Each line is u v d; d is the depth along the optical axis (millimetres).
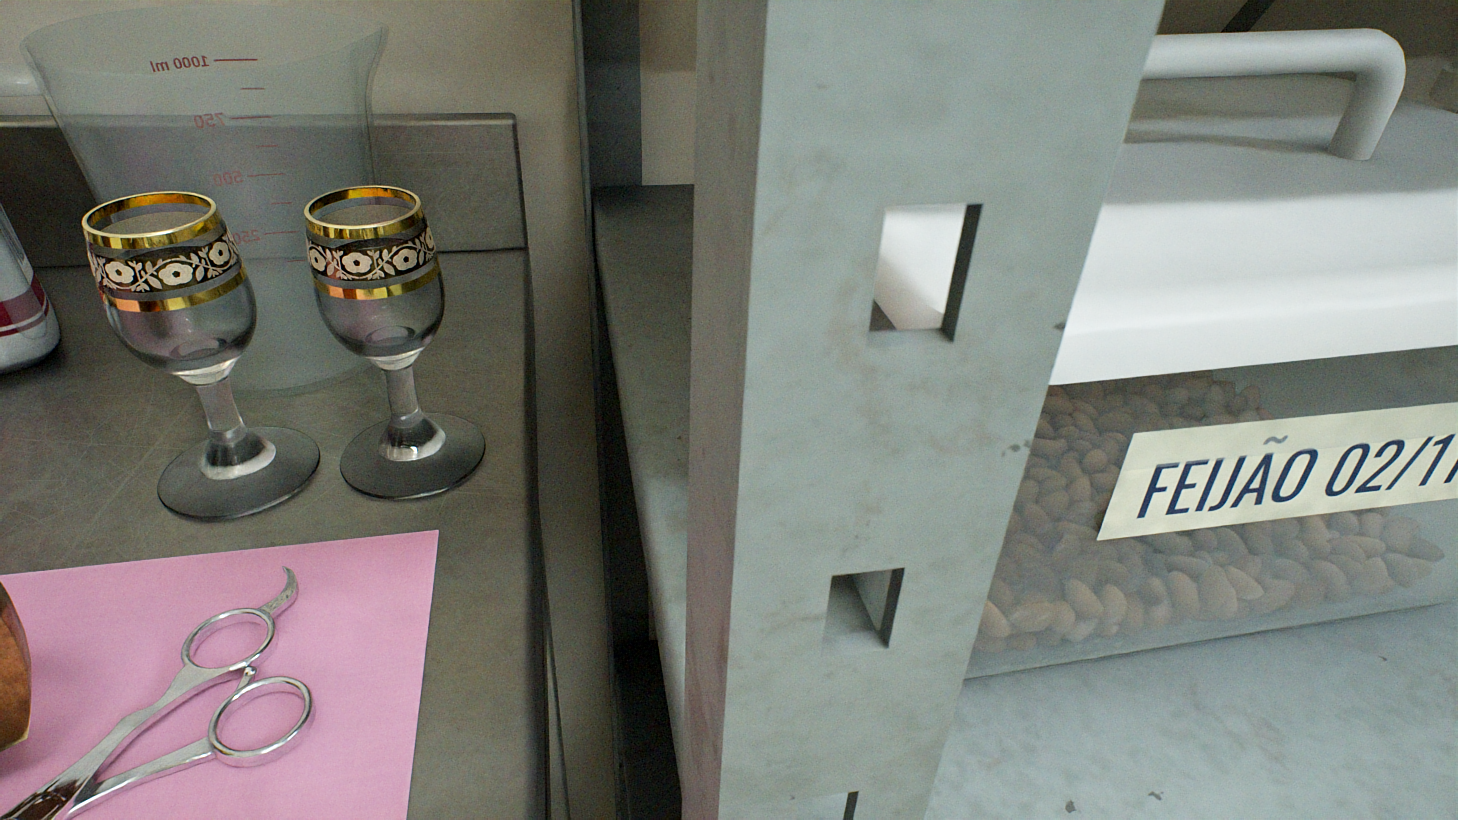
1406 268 181
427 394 415
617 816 854
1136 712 237
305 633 297
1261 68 219
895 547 113
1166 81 298
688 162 558
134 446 376
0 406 396
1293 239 196
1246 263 185
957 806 213
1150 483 200
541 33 500
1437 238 198
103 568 318
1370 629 265
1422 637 264
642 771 666
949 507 111
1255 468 206
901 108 80
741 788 137
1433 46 612
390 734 267
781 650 120
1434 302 173
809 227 85
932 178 85
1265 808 217
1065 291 95
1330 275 178
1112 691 243
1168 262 184
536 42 502
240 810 247
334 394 413
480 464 374
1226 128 261
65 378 415
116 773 255
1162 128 260
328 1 473
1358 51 222
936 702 134
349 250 302
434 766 260
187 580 315
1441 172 234
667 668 261
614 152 524
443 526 343
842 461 103
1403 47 608
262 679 274
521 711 276
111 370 422
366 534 338
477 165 513
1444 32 608
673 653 248
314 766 258
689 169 560
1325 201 215
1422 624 268
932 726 137
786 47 75
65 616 300
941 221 198
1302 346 172
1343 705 243
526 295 501
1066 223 91
